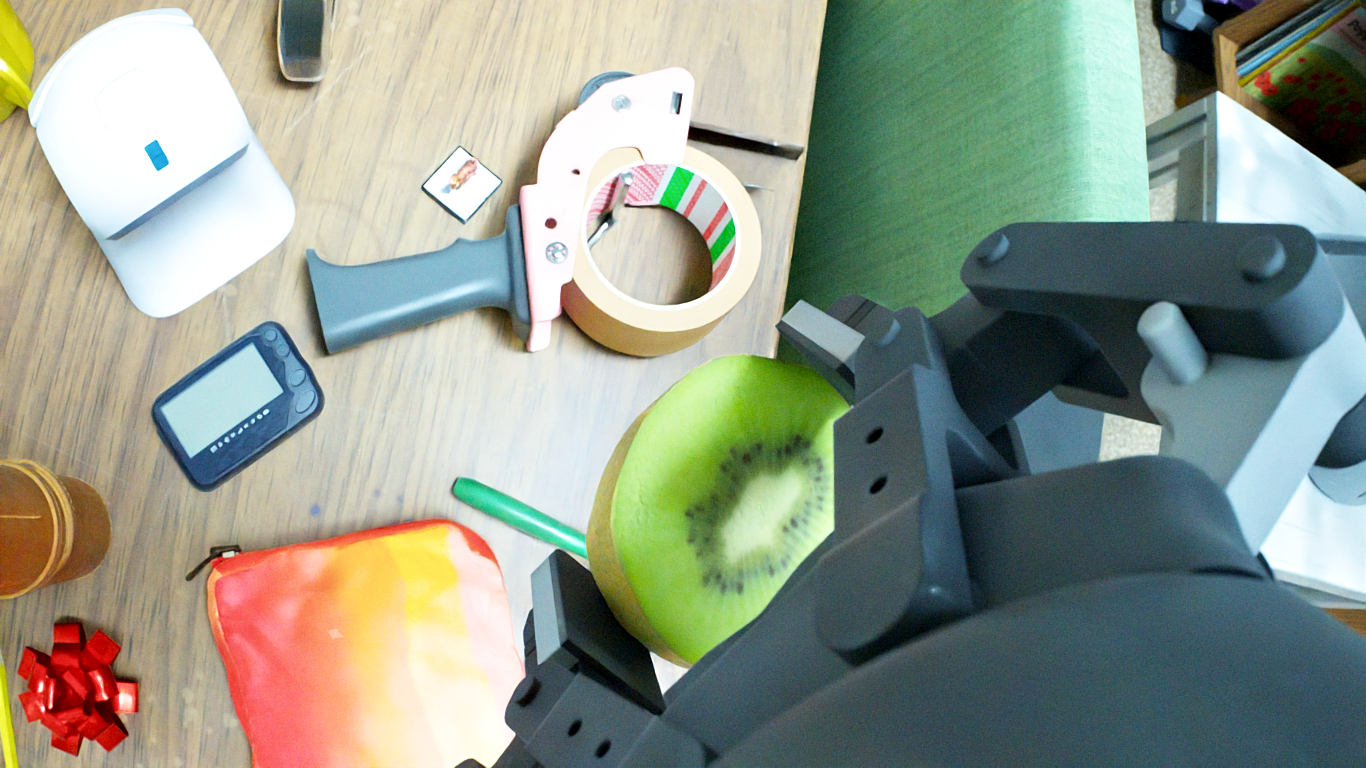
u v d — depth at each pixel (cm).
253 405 45.3
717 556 16.3
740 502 16.7
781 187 56.5
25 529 30.9
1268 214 70.2
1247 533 8.0
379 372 48.7
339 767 42.5
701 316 46.9
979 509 9.4
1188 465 7.8
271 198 46.1
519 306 45.9
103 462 43.9
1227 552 6.8
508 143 52.0
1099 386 12.2
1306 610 5.0
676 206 52.5
